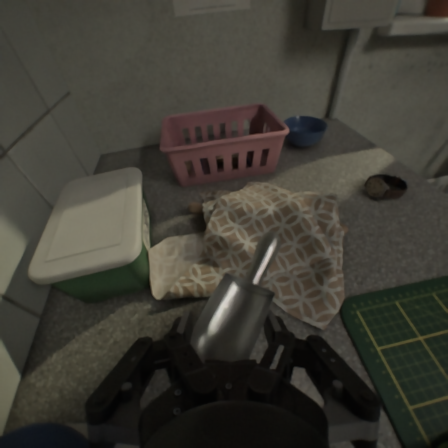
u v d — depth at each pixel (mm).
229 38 435
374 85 563
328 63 504
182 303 265
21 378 218
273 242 212
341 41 474
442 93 616
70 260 213
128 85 460
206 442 55
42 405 201
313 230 268
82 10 360
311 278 263
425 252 285
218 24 415
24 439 109
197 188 421
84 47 398
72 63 411
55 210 270
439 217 325
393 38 487
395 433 169
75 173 411
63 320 260
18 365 217
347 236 315
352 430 89
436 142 756
